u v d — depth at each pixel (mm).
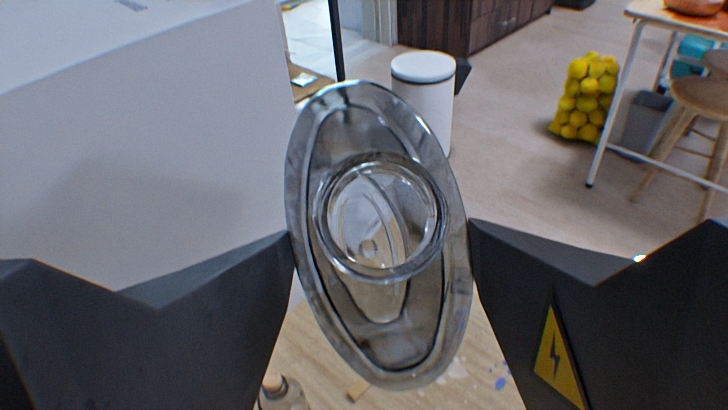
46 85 224
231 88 312
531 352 75
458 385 409
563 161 1852
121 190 283
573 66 1729
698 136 1933
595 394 56
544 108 2197
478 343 442
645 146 1750
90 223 276
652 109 1792
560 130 1960
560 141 1967
